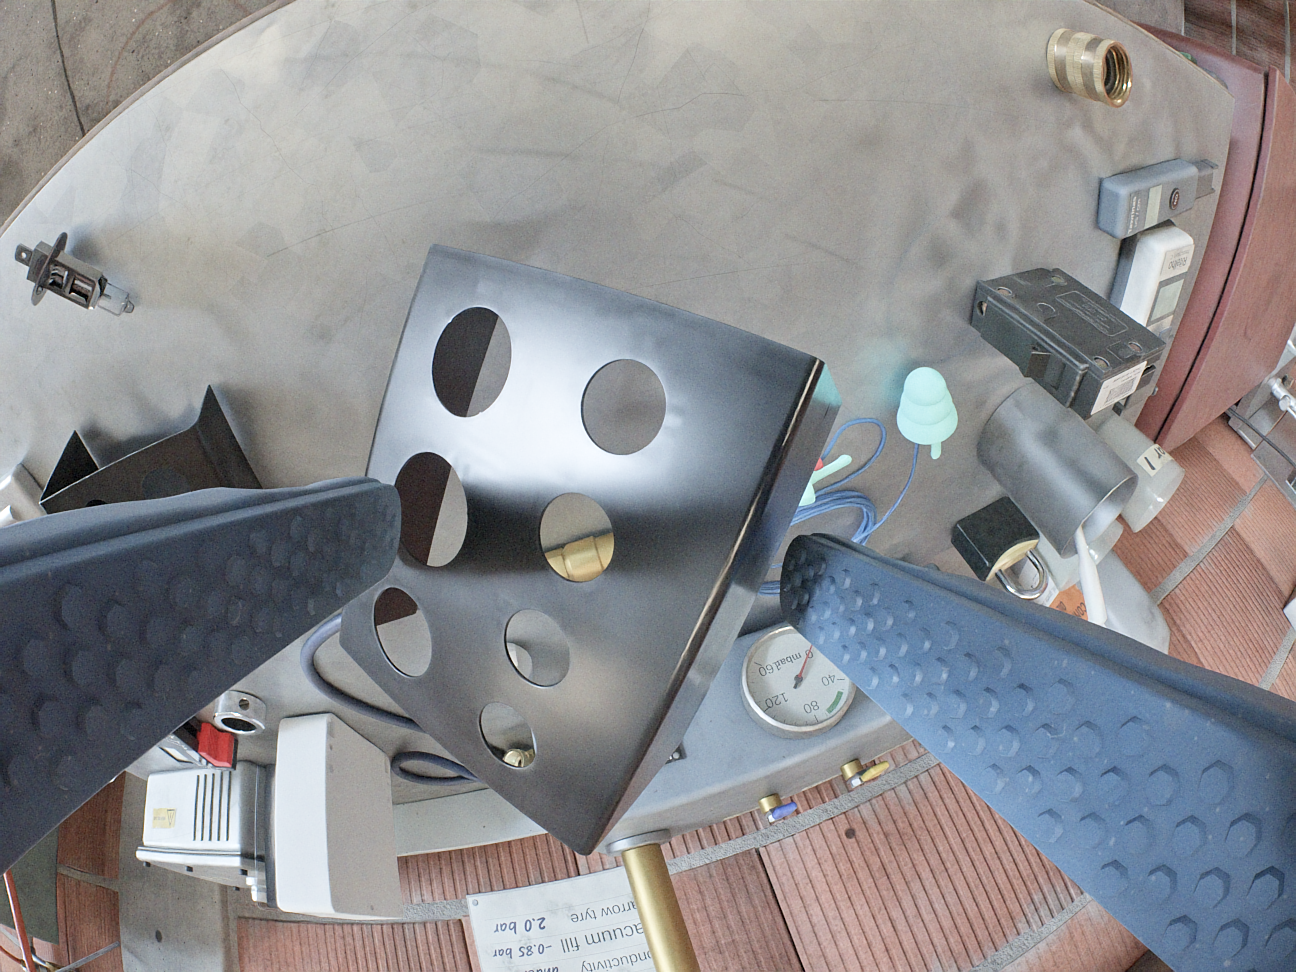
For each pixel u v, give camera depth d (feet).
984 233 0.579
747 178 0.471
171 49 1.344
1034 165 0.510
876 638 0.201
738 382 0.204
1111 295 0.723
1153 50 0.351
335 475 0.576
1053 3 0.326
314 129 0.321
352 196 0.377
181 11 1.204
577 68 0.358
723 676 1.040
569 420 0.238
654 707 0.228
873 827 1.377
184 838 0.866
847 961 1.079
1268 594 1.342
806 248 0.545
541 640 0.954
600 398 0.617
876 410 0.769
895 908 1.166
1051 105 0.442
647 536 0.225
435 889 1.394
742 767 0.900
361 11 0.263
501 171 0.407
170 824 0.893
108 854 1.259
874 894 1.218
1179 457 2.095
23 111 0.863
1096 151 0.499
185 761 0.847
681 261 0.521
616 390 0.616
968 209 0.547
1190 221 0.635
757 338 0.200
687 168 0.451
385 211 0.398
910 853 1.283
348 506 0.216
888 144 0.468
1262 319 0.960
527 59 0.341
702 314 0.574
